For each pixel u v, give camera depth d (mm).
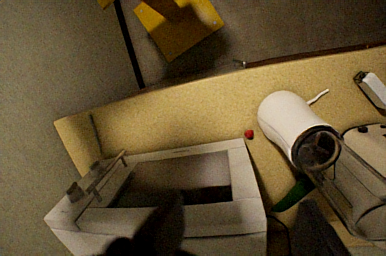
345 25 974
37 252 400
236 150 394
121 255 56
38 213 434
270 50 1141
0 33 398
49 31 559
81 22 741
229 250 248
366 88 332
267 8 1030
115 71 1002
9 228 355
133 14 1163
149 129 489
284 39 1094
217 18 1098
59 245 469
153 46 1244
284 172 484
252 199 252
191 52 1227
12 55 423
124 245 60
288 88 391
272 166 482
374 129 352
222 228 230
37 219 426
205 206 265
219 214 243
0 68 390
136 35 1225
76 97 681
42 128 507
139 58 1293
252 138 456
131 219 273
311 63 359
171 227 81
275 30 1081
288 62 372
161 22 1156
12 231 359
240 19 1089
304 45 1084
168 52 1237
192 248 258
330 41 1037
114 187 375
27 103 462
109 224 272
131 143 517
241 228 226
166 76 1323
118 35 1083
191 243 252
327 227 55
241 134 456
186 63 1264
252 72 391
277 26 1067
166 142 498
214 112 443
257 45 1142
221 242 242
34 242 400
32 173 446
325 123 239
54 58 581
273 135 340
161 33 1187
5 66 403
